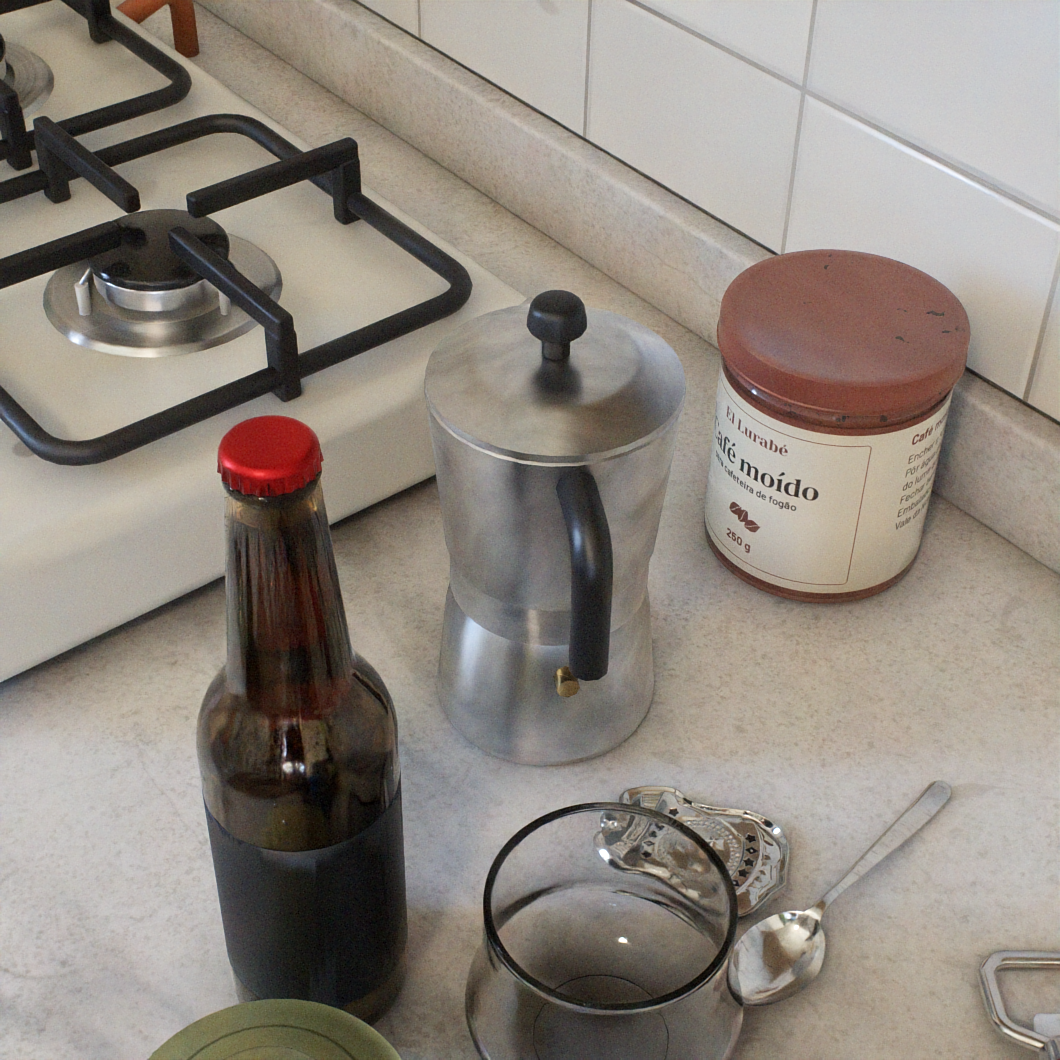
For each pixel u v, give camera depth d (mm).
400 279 820
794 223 850
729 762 697
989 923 641
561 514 608
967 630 757
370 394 755
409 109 1051
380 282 818
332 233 850
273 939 557
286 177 816
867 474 717
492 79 999
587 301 944
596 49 915
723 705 721
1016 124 721
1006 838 671
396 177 1040
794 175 836
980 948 633
